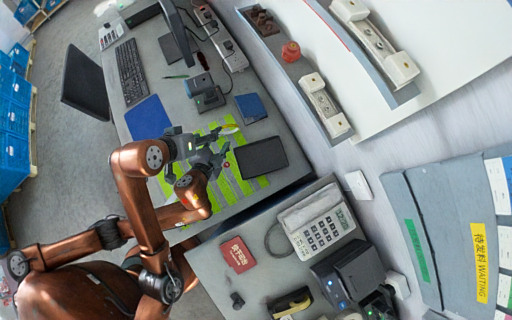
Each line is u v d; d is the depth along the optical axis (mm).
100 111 1001
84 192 1469
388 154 391
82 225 1425
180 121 846
